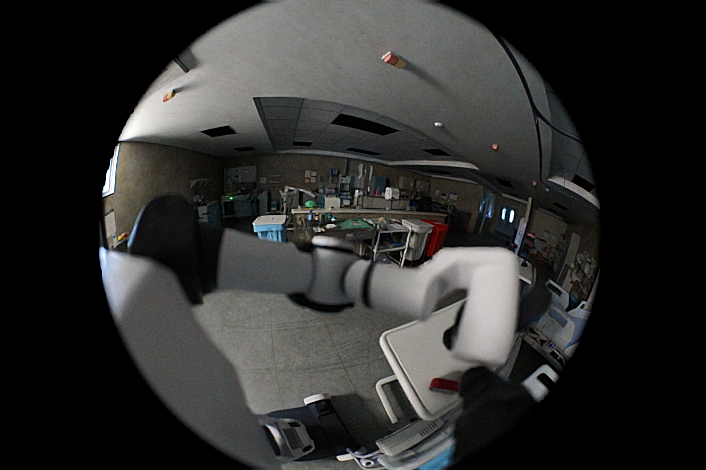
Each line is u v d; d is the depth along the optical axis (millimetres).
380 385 818
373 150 4518
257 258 182
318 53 502
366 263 237
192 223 117
